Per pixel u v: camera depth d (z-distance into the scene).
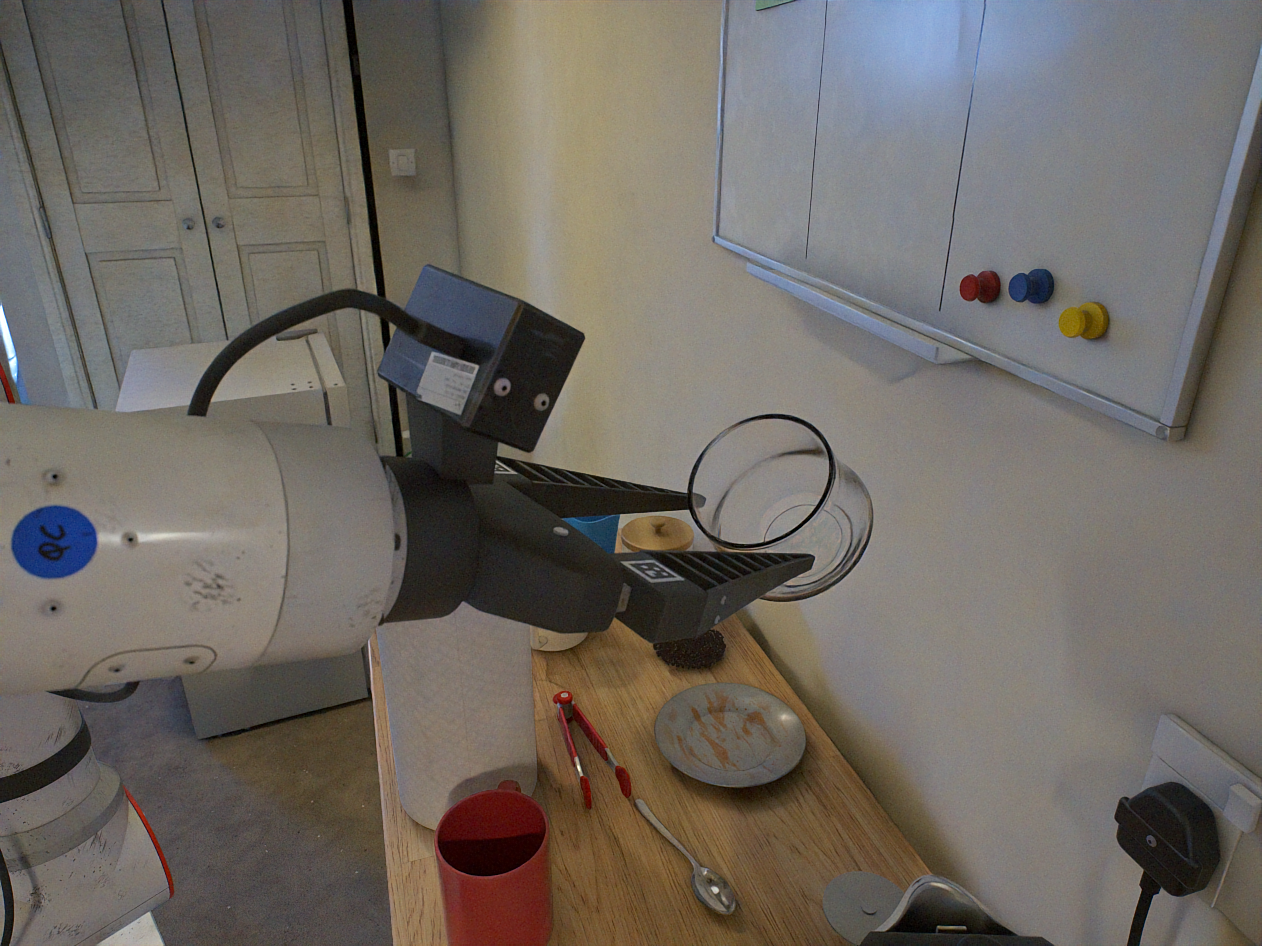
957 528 0.655
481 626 0.666
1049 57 0.508
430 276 0.319
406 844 0.731
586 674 0.938
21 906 0.680
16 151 2.632
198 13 2.662
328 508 0.263
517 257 2.180
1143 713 0.512
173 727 2.173
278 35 2.741
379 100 2.984
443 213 3.194
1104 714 0.541
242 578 0.245
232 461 0.251
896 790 0.785
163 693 2.291
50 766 0.675
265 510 0.250
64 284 2.832
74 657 0.225
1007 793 0.639
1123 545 0.511
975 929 0.438
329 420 1.963
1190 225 0.437
